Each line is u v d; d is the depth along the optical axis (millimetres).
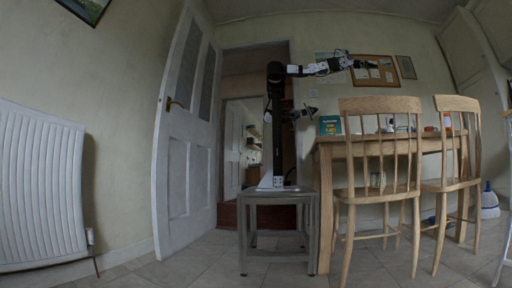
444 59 1374
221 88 3507
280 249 1145
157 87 1142
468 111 504
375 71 1547
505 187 560
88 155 610
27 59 231
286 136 3801
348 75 1608
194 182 1320
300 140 1585
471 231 609
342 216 1404
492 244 339
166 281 626
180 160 1179
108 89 729
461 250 494
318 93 1640
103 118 708
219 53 1857
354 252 956
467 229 665
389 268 658
